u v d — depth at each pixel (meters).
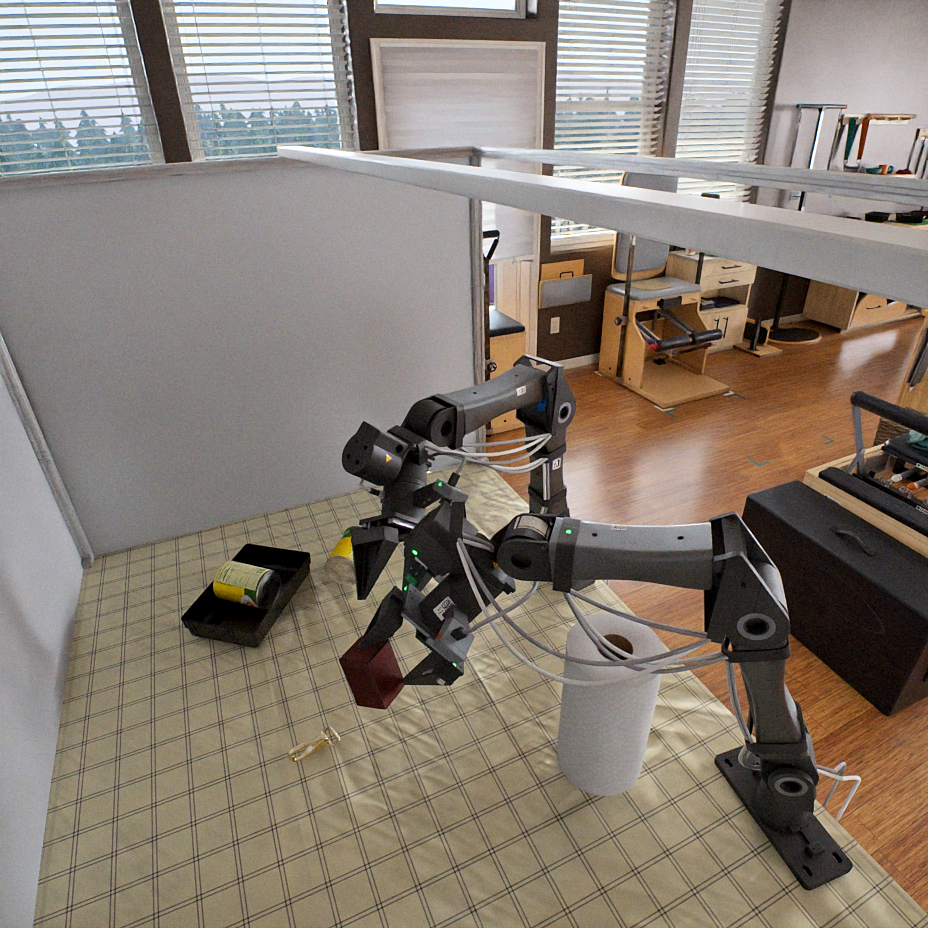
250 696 0.976
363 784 0.840
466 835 0.776
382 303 1.324
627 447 3.425
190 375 1.219
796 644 2.129
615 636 0.775
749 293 4.972
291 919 0.692
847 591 1.895
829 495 2.224
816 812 0.784
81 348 1.112
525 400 0.947
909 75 4.646
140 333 1.144
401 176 0.537
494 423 3.560
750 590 0.584
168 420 1.241
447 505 0.716
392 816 0.800
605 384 4.223
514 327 3.333
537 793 0.823
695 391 3.981
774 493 2.232
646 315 4.606
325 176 1.158
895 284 0.175
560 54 3.493
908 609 1.709
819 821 0.763
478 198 0.411
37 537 1.045
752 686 0.659
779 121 4.313
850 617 1.903
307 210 1.172
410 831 0.782
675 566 0.608
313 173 1.147
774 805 0.746
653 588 2.408
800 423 3.633
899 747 1.760
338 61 3.037
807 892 0.700
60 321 1.077
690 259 4.211
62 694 0.975
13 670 0.822
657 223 0.261
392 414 1.460
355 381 1.380
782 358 4.591
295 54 2.967
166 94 2.759
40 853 0.754
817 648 2.058
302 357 1.302
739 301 4.592
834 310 5.057
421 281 1.339
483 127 3.426
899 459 2.378
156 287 1.120
